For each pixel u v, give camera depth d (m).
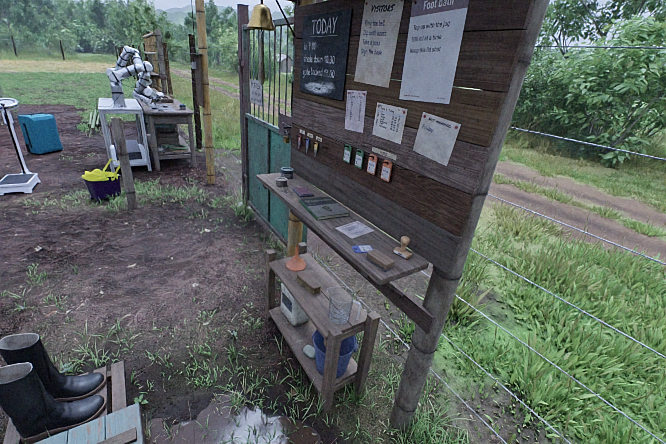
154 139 4.206
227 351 1.769
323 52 1.402
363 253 1.105
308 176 1.727
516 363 1.863
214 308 2.064
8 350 1.185
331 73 1.378
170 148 4.527
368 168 1.259
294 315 1.818
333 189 1.535
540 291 2.638
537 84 9.353
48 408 1.211
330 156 1.509
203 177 4.296
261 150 2.904
